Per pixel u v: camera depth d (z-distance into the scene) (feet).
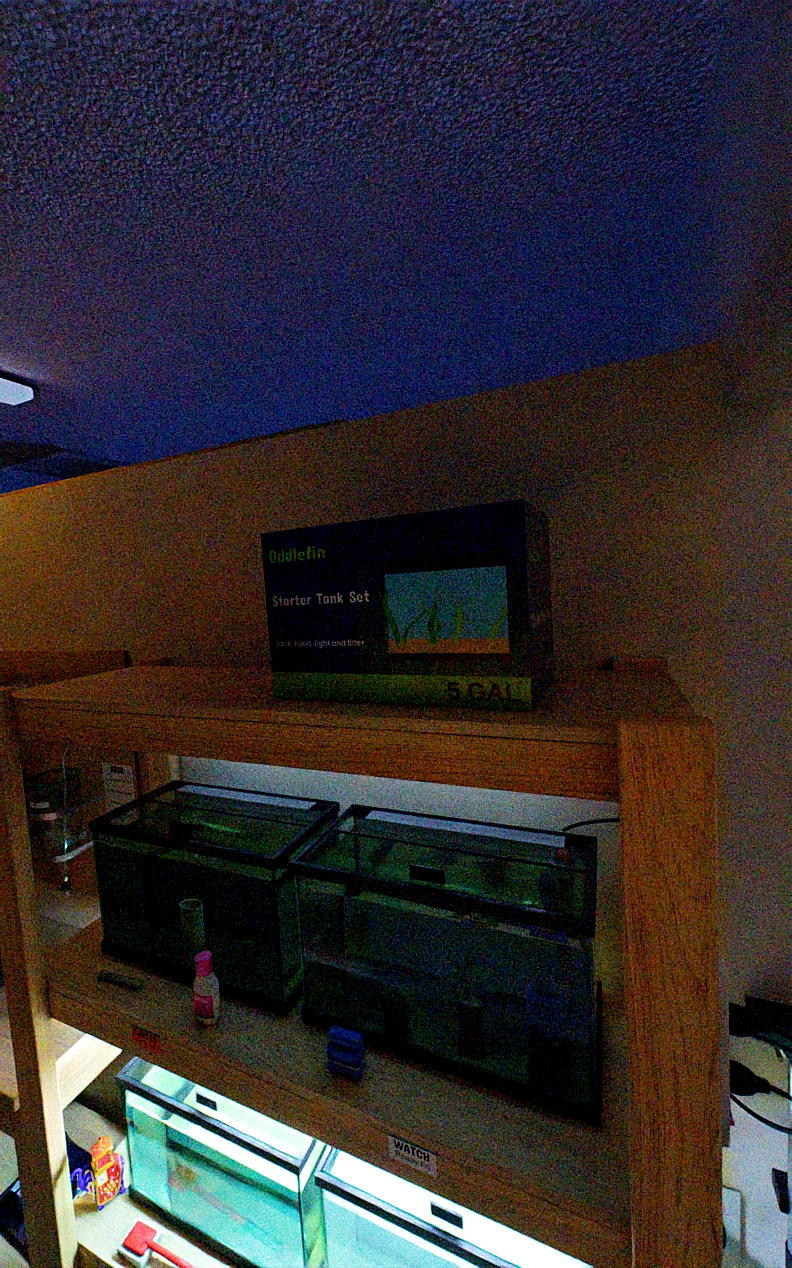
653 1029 1.844
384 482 3.690
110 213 3.515
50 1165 3.608
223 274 4.262
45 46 2.442
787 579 2.774
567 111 2.964
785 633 2.800
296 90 2.736
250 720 2.640
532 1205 2.241
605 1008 3.094
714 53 2.683
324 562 2.645
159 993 3.439
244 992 3.310
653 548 3.024
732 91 2.440
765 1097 3.052
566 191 3.584
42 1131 3.602
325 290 4.585
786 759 2.852
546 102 2.899
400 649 2.499
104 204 3.432
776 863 2.918
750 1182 3.128
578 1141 2.380
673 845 1.760
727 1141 2.193
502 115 2.963
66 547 5.184
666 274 4.681
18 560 5.526
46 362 5.595
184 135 2.959
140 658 4.729
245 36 2.455
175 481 4.504
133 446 8.828
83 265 4.035
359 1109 2.590
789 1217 2.915
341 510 3.854
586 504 3.152
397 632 2.497
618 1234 2.095
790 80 1.729
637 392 2.983
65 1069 4.202
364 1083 2.724
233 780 4.552
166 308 4.706
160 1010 3.296
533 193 3.583
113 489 4.830
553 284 4.724
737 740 2.940
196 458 4.383
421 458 3.559
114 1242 3.755
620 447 3.046
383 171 3.308
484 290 4.749
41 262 3.968
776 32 1.845
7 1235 4.650
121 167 3.149
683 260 3.939
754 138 2.130
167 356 5.637
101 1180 3.950
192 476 4.419
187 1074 3.099
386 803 3.931
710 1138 1.799
